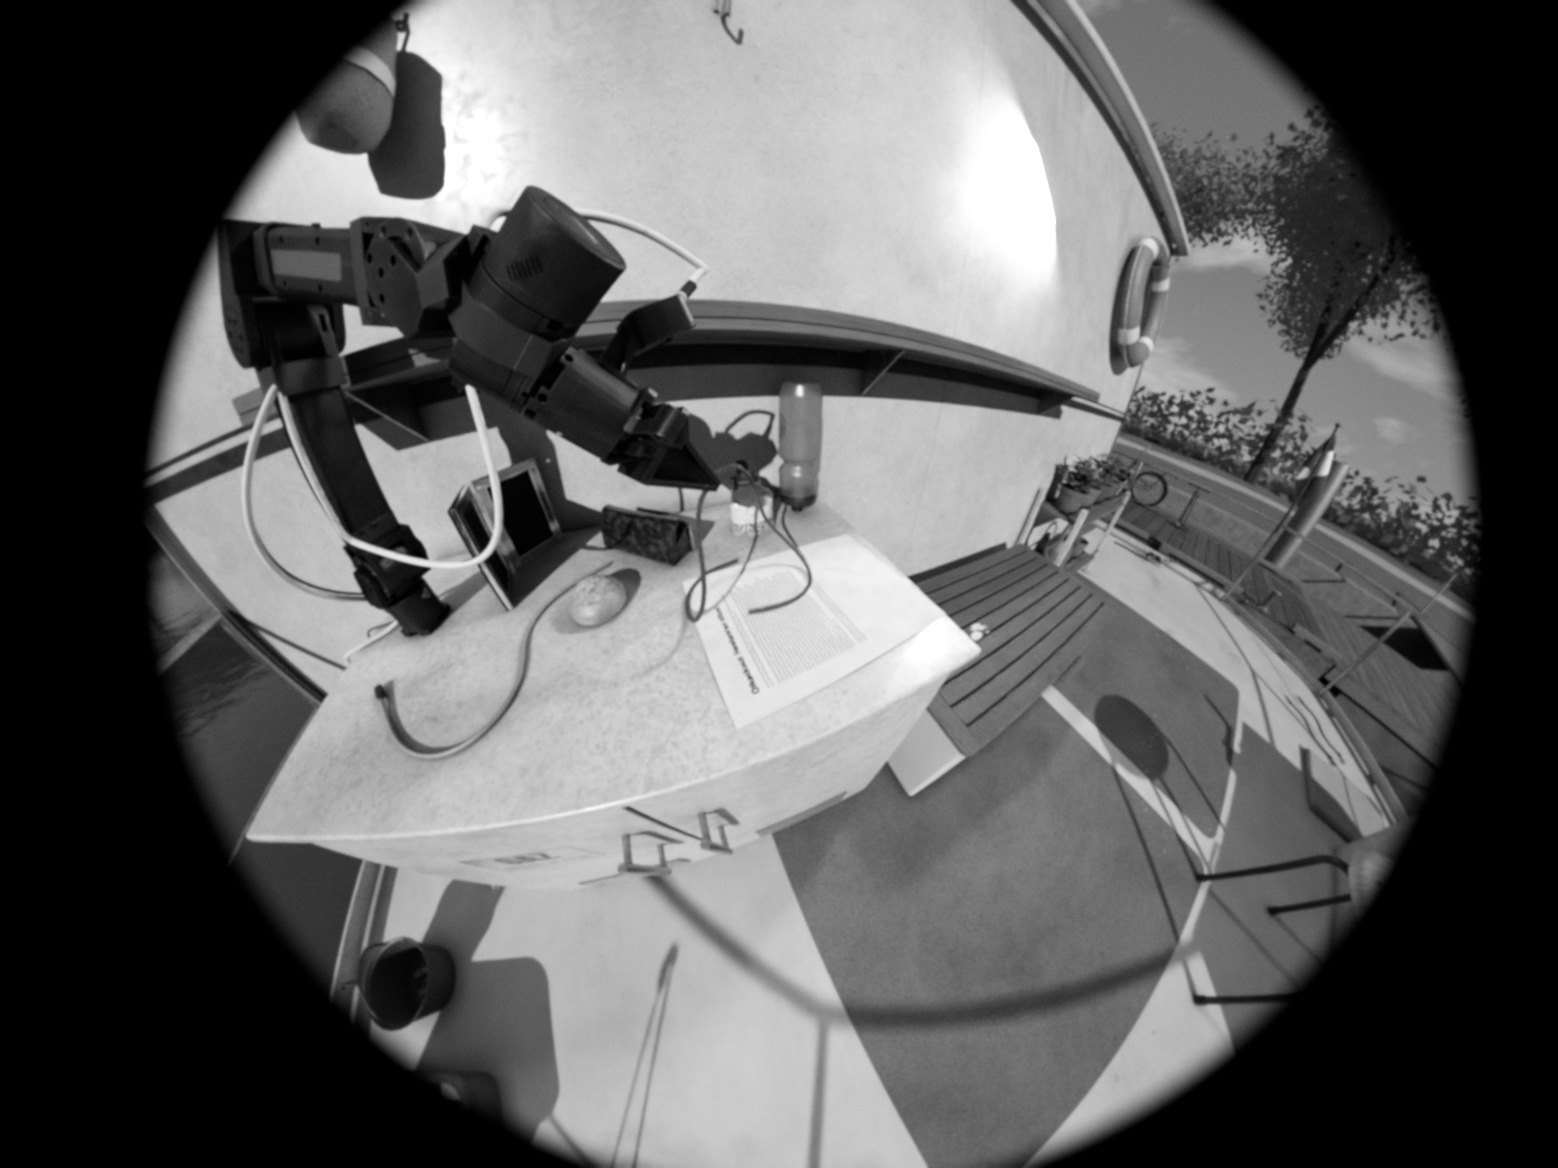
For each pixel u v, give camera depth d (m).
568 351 0.131
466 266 0.077
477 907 0.282
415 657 0.205
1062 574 0.954
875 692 0.259
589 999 0.219
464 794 0.126
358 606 0.293
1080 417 1.050
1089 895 0.384
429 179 0.125
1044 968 0.278
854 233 0.403
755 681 0.263
